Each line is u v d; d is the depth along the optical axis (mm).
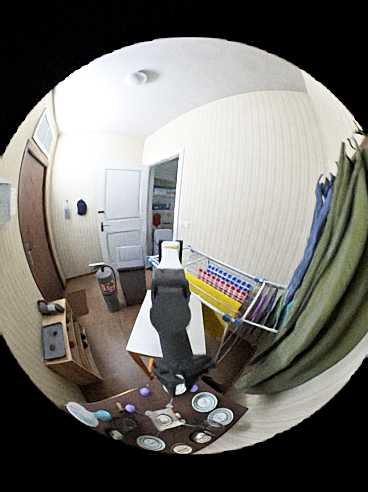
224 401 211
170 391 132
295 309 203
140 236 2229
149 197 2124
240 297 724
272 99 396
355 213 57
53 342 326
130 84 368
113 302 1331
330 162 314
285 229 746
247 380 203
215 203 1145
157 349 439
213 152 1015
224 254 1184
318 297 120
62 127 556
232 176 956
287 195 680
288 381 109
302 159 507
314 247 288
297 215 659
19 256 321
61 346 347
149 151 1813
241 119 700
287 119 429
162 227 2993
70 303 1212
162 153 1564
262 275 936
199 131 1044
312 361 85
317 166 439
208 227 1262
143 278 1503
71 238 1571
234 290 813
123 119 1051
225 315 581
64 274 1560
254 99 506
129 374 673
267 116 532
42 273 748
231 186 988
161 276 252
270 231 835
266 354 267
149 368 681
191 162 1234
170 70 298
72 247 1619
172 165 2580
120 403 147
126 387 527
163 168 2456
